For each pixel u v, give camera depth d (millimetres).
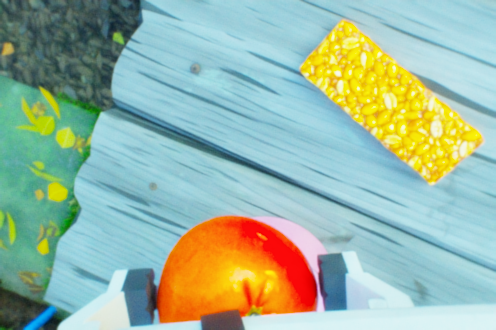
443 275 400
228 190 411
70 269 463
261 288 196
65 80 1299
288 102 380
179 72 389
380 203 392
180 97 395
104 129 415
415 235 405
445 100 361
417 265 401
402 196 388
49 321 1508
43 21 1263
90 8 1232
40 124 1342
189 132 402
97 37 1250
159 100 399
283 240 212
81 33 1255
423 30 351
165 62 389
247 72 379
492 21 342
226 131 397
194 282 197
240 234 205
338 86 355
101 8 1227
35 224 1442
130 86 400
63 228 1429
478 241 386
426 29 350
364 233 400
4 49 1298
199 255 200
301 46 366
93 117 1314
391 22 352
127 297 203
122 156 419
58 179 1384
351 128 377
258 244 203
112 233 442
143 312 206
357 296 197
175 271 203
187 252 204
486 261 390
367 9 353
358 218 400
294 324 162
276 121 386
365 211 398
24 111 1339
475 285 397
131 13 1218
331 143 383
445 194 382
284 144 391
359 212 406
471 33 346
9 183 1417
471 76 353
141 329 168
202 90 390
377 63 346
